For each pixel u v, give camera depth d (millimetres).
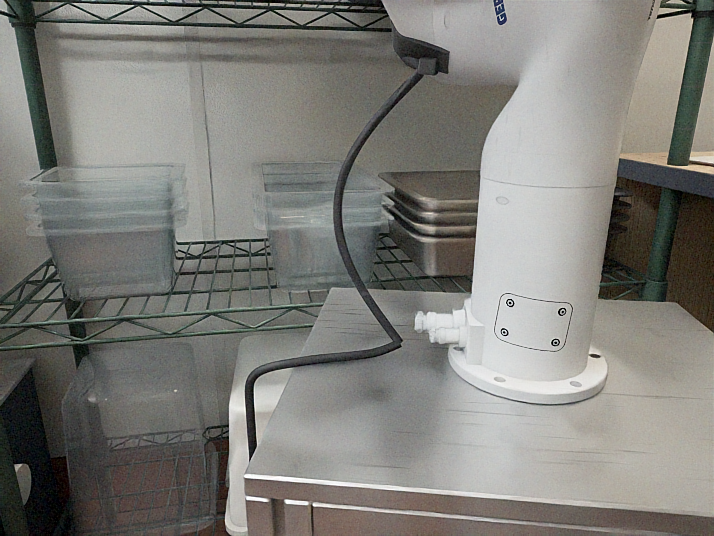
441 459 325
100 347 980
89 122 861
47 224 897
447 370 429
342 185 430
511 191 364
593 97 329
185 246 953
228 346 1028
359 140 418
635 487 302
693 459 326
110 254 932
